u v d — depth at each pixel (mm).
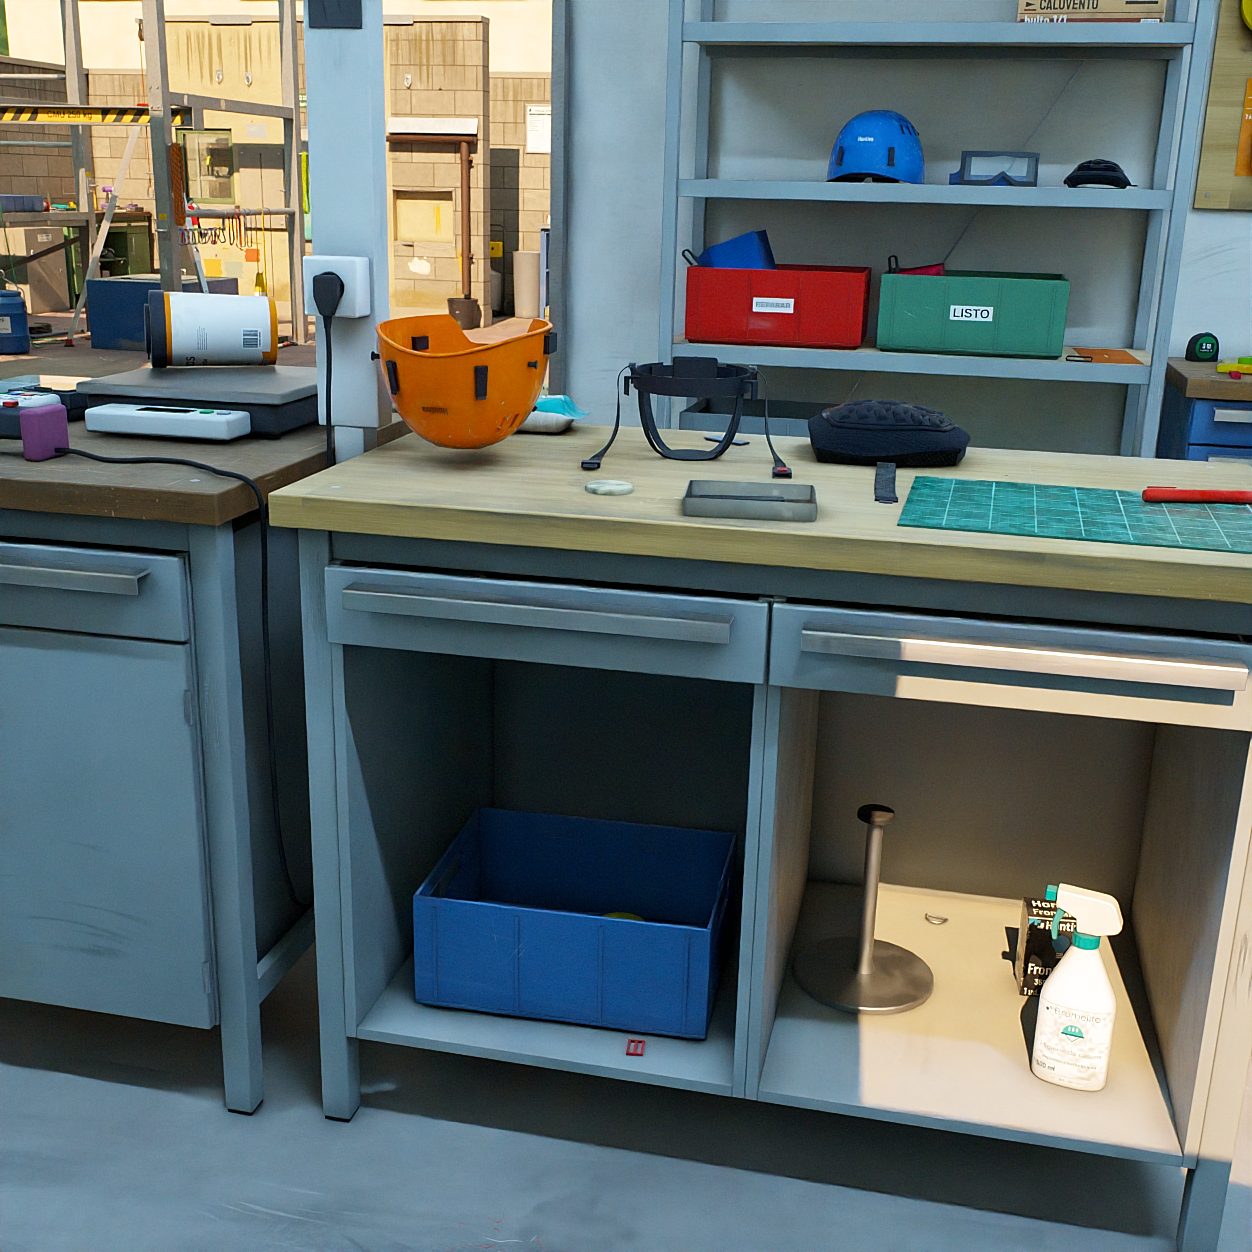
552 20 3504
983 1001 2011
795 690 1829
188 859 1851
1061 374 3102
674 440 2112
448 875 2239
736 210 3573
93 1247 1726
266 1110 1988
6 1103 1989
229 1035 1942
